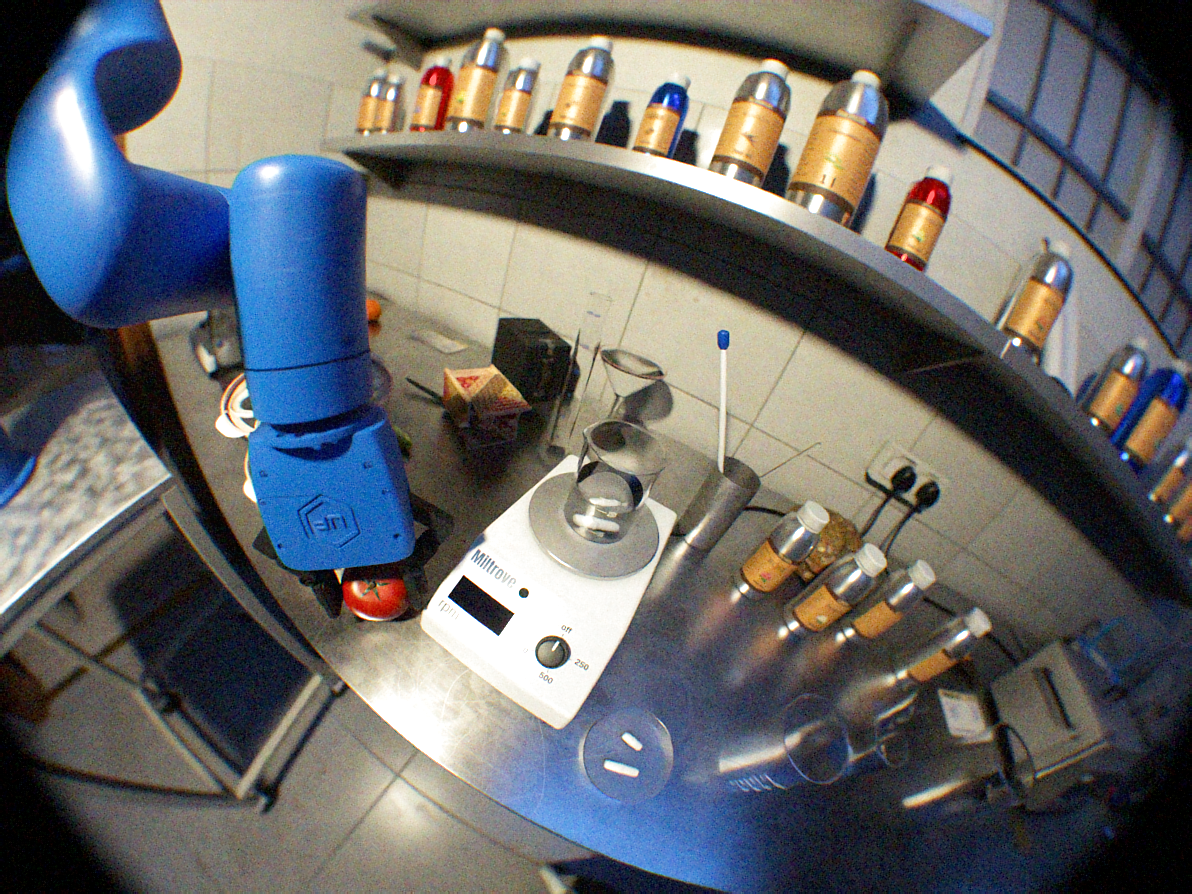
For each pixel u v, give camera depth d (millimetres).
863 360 461
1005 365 230
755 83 244
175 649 405
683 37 341
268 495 142
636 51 378
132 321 64
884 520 541
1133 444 157
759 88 244
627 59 390
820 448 552
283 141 451
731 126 281
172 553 671
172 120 211
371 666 205
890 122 286
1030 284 212
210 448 282
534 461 487
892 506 524
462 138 375
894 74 223
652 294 571
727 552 446
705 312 547
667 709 250
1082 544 309
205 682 476
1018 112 176
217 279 102
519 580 260
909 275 249
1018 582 418
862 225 379
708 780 197
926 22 120
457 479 410
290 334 116
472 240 667
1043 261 190
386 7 308
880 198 348
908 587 298
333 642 206
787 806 177
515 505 321
